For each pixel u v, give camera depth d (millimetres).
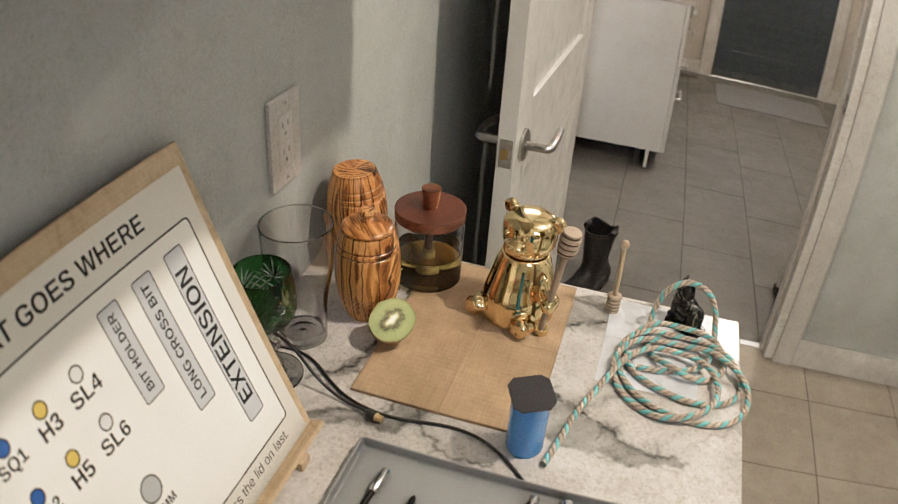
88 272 492
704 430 762
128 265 530
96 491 464
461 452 720
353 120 1023
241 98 720
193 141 654
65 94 472
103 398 488
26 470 411
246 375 644
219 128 693
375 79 1069
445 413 762
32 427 423
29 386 427
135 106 557
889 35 1656
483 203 2062
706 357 874
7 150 427
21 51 417
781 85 4987
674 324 900
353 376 808
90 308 489
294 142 850
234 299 644
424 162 1412
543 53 1419
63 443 446
